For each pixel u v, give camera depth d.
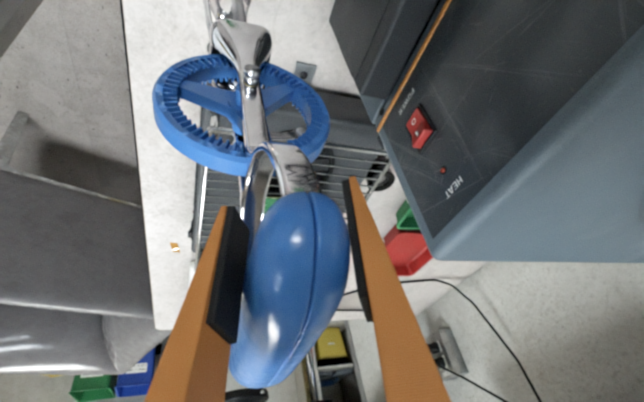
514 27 0.143
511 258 0.197
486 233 0.167
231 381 3.288
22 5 0.557
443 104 0.182
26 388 2.795
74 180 1.564
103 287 1.097
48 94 1.235
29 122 1.307
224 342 0.072
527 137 0.135
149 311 1.156
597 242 0.200
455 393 0.920
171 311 0.754
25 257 1.003
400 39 0.200
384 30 0.198
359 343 1.251
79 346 1.432
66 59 1.153
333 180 0.419
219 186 0.393
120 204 1.300
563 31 0.124
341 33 0.257
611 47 0.109
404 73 0.219
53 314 1.408
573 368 0.646
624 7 0.106
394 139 0.225
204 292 0.070
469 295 0.894
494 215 0.155
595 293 0.619
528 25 0.137
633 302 0.566
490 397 0.815
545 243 0.188
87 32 1.100
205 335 0.066
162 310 0.743
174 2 0.290
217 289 0.071
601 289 0.611
